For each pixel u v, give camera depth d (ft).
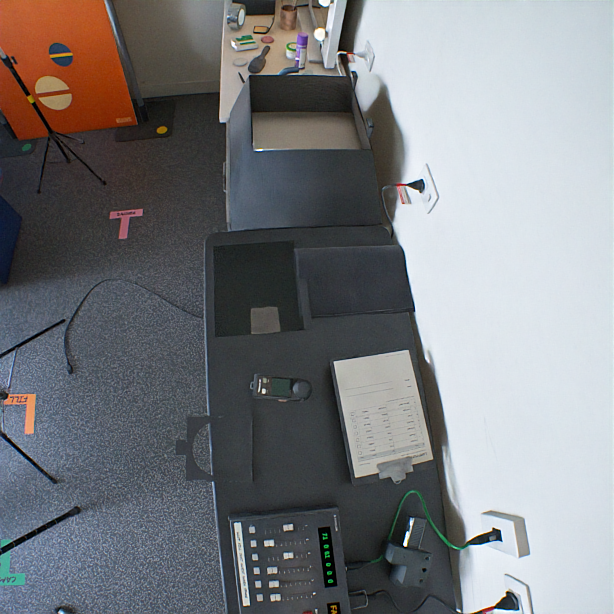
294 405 3.065
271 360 3.190
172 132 7.213
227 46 4.811
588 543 1.421
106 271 5.904
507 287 2.094
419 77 2.862
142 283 5.892
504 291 2.126
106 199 6.443
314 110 4.323
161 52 6.624
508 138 1.905
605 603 1.304
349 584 2.545
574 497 1.530
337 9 3.848
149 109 7.417
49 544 4.235
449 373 2.892
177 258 6.124
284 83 3.644
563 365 1.649
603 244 1.361
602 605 1.318
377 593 2.449
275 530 2.537
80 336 5.442
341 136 4.239
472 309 2.508
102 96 6.448
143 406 5.171
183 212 6.479
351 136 4.257
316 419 3.039
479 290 2.404
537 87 1.600
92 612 3.980
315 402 3.092
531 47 1.580
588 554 1.416
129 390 5.232
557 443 1.676
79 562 4.205
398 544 2.555
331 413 3.070
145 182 6.662
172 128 7.244
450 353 2.864
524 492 1.922
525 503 1.904
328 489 2.830
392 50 3.312
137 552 4.375
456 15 2.160
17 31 5.060
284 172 3.230
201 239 6.305
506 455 2.124
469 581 2.475
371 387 3.002
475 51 2.044
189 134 7.224
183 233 6.316
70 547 4.264
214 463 2.820
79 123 6.841
